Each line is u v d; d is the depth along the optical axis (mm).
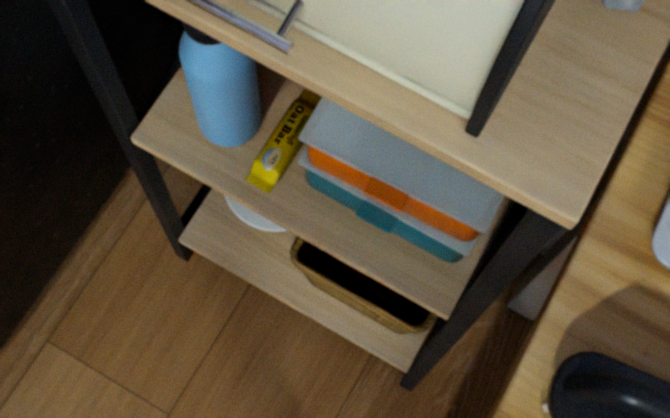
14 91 968
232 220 1284
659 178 659
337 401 1333
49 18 959
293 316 1373
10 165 1042
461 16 463
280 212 900
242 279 1389
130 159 998
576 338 616
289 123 911
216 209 1288
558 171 537
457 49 481
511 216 928
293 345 1358
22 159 1062
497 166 536
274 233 1280
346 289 1114
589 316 621
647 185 656
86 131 1183
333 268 1231
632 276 632
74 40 739
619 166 661
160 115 930
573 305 623
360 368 1351
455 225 797
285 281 1257
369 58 545
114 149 1299
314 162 834
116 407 1315
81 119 1151
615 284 630
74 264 1384
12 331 1294
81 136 1177
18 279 1222
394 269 886
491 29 459
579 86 557
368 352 1360
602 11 576
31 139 1057
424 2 468
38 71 993
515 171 536
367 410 1330
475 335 1376
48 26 965
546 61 562
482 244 899
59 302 1363
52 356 1336
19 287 1238
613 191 654
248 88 819
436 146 539
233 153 919
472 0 453
